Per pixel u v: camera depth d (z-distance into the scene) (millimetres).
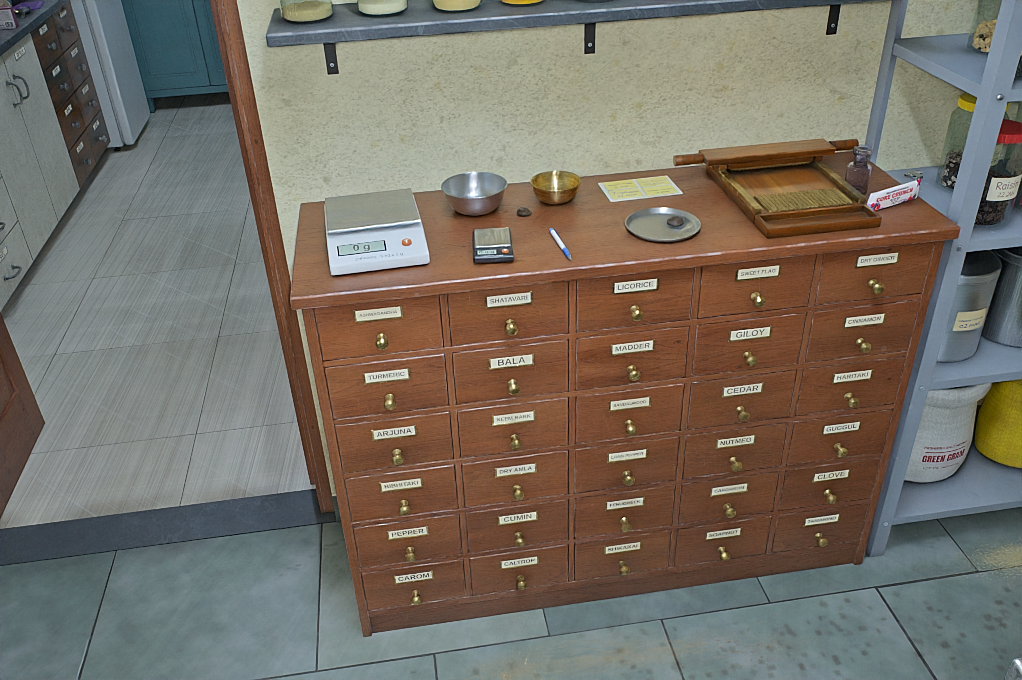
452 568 2099
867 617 2177
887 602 2214
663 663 2087
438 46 1865
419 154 1984
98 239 4159
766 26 1947
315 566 2386
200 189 4624
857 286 1836
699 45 1947
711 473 2060
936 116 2127
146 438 2880
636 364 1858
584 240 1786
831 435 2053
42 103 4105
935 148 2173
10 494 2653
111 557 2441
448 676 2079
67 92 4447
